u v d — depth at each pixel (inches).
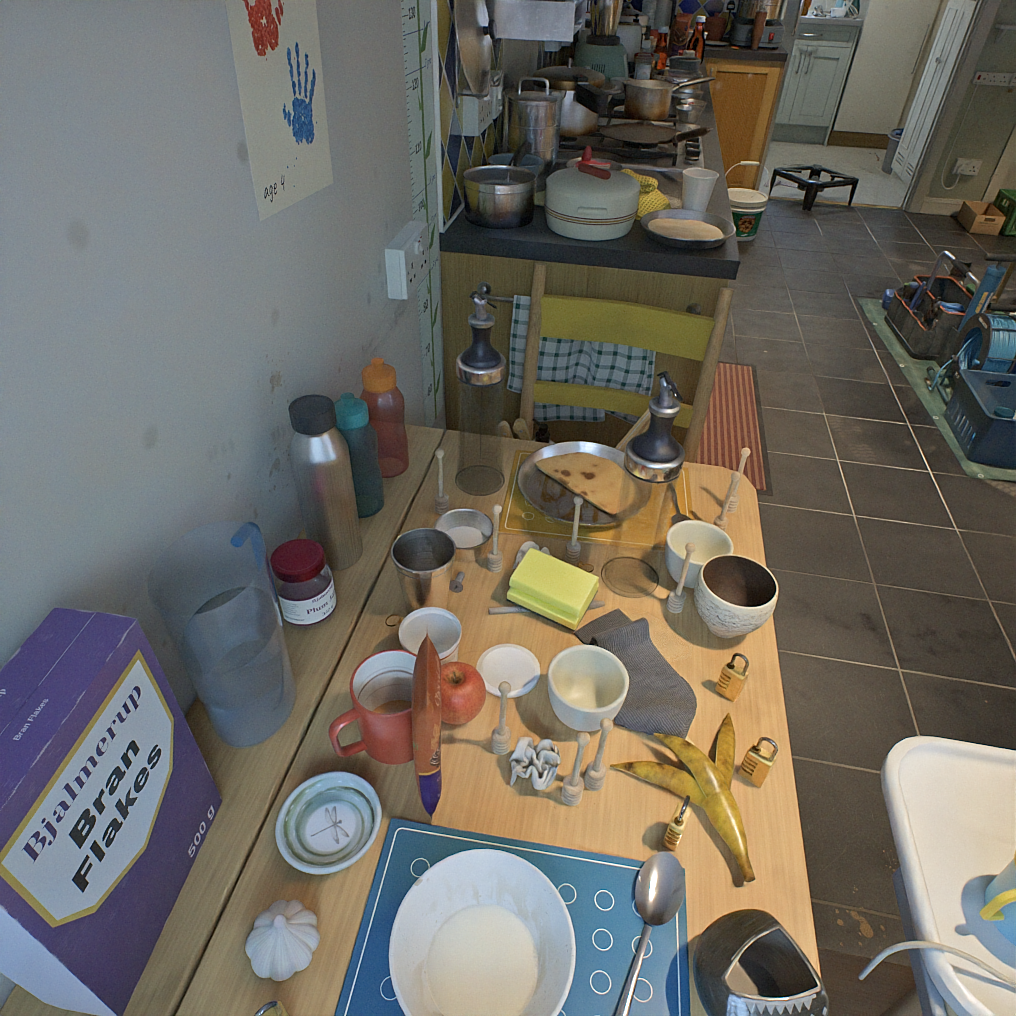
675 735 28.94
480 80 56.32
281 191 31.81
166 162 24.07
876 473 94.73
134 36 21.80
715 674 32.45
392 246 46.55
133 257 23.14
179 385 26.55
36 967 19.22
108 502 23.61
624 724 29.83
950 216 182.33
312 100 33.49
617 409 59.21
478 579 36.62
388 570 36.92
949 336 116.27
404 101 46.03
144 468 25.22
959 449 99.62
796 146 236.63
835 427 103.25
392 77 43.37
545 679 31.93
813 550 82.62
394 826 26.41
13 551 20.02
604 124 90.24
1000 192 174.22
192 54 24.61
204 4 24.86
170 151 24.19
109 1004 21.01
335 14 34.76
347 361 42.68
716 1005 20.66
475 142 65.06
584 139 83.71
